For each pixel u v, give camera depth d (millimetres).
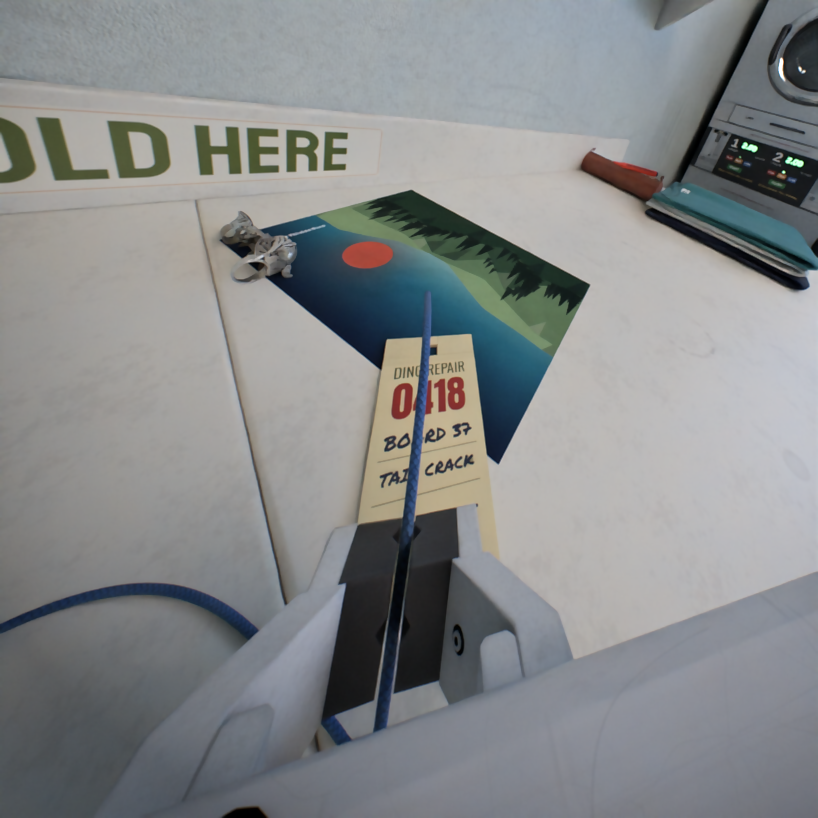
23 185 220
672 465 199
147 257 224
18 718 85
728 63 1649
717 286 453
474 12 441
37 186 225
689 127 1626
